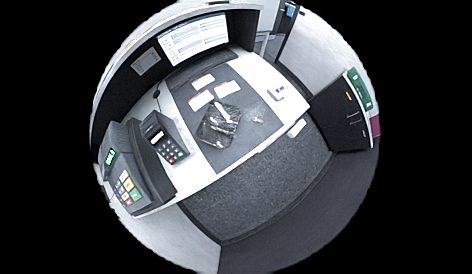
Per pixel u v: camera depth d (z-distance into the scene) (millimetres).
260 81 413
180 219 697
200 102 382
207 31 280
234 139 355
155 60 293
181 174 327
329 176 810
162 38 191
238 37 415
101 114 166
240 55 454
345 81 415
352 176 454
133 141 244
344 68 440
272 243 504
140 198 176
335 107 692
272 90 378
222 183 1009
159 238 282
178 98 389
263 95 397
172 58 309
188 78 397
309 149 1094
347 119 596
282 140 1116
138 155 235
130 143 233
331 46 390
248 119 371
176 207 797
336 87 557
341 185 532
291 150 1092
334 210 371
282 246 400
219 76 413
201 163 338
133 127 255
